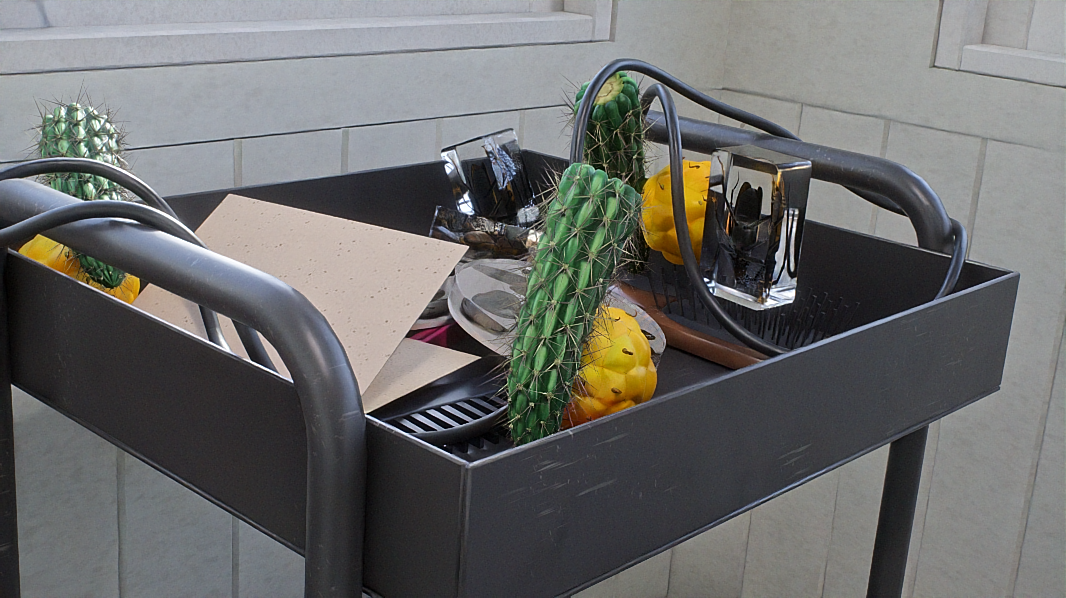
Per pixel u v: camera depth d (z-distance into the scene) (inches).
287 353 17.31
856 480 46.19
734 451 20.84
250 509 19.87
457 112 38.52
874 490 45.78
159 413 21.15
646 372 22.91
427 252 24.70
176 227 19.89
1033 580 42.45
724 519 21.12
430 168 33.21
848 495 46.50
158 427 21.24
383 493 17.70
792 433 22.01
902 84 42.82
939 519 44.31
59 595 32.72
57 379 23.23
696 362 27.86
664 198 28.66
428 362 25.32
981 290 25.96
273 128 34.07
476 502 16.71
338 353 17.33
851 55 43.85
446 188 33.77
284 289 17.71
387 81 36.38
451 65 37.91
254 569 37.03
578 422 22.77
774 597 49.35
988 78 40.91
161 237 19.44
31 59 29.24
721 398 20.19
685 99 45.80
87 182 24.44
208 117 32.62
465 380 25.23
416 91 37.21
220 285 18.15
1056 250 40.22
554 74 41.05
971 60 41.34
